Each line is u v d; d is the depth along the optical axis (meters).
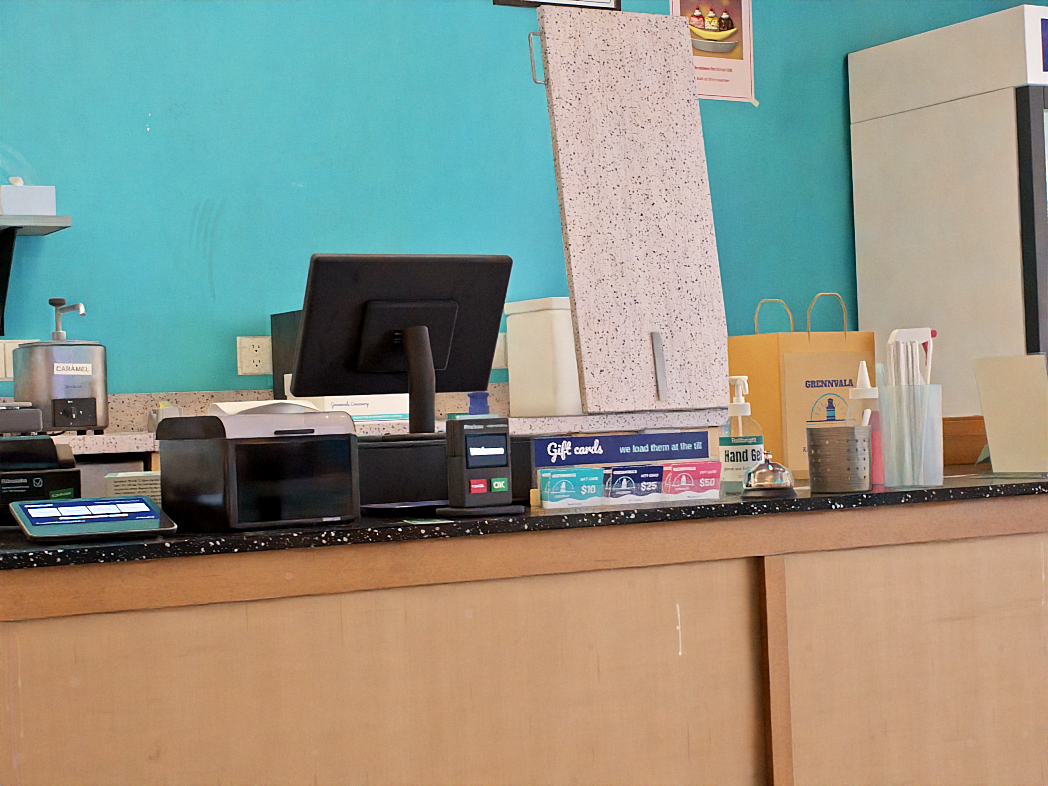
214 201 5.043
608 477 2.799
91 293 4.875
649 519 2.718
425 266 3.076
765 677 2.859
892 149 5.883
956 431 3.999
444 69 5.386
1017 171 5.436
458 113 5.404
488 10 5.461
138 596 2.382
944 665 3.041
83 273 4.866
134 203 4.937
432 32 5.371
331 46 5.219
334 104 5.219
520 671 2.666
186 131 5.010
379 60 5.289
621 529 2.730
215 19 5.058
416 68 5.344
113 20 4.922
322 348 3.053
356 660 2.545
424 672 2.594
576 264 4.841
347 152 5.234
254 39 5.110
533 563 2.658
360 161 5.252
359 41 5.260
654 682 2.774
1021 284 5.433
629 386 4.857
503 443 2.709
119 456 4.479
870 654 2.969
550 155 5.548
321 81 5.202
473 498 2.680
